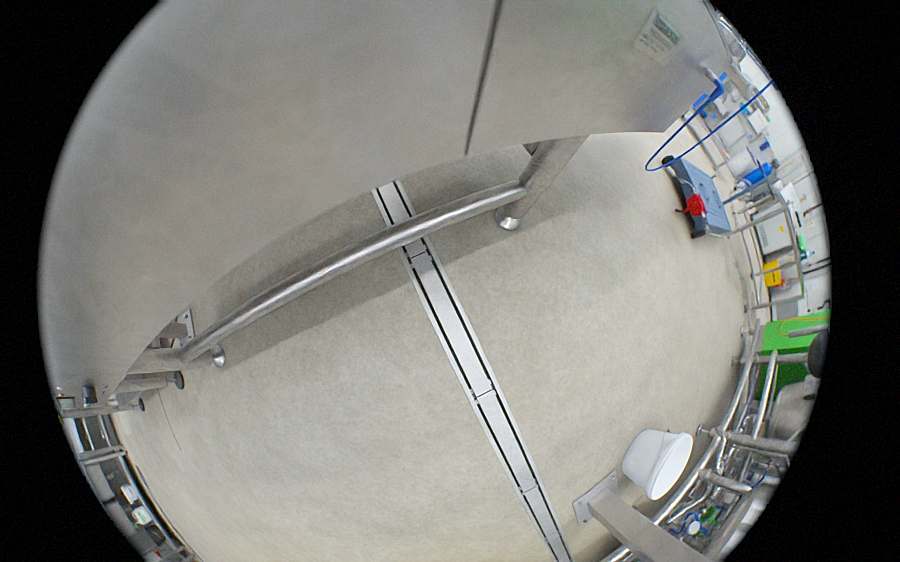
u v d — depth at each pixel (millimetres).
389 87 83
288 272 733
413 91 91
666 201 886
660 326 747
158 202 53
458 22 55
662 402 681
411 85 87
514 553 536
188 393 609
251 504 526
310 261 743
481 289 746
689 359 721
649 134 1015
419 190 801
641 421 666
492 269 759
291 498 567
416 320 722
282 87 56
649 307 760
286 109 68
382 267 747
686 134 1181
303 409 653
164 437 513
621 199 849
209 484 507
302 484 589
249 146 73
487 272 756
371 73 71
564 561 494
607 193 848
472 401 684
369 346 703
